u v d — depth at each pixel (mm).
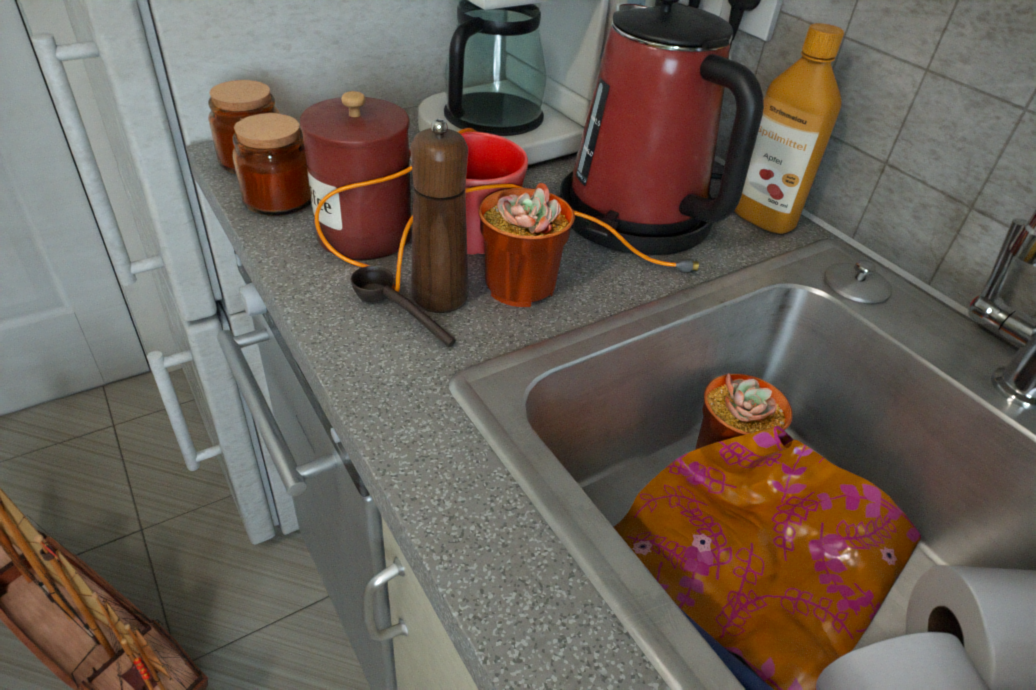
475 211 709
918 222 754
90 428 1697
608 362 664
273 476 1354
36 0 1260
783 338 792
